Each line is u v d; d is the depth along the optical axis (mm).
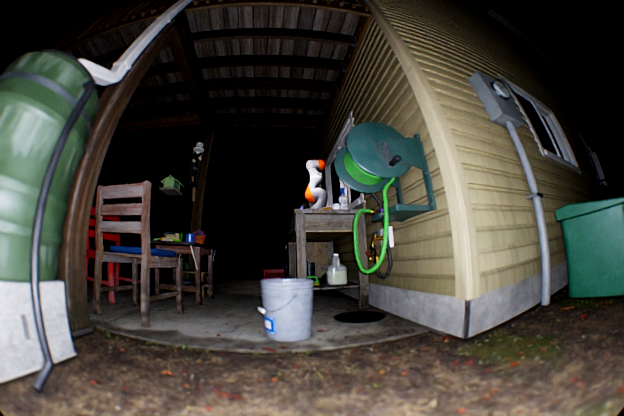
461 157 904
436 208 990
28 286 262
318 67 2075
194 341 818
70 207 611
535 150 1112
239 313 1480
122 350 552
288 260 2686
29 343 184
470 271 754
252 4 1181
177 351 680
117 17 994
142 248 1005
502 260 800
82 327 545
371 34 1476
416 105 1079
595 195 1356
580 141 1669
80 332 518
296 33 1652
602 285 433
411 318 1129
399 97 1281
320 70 2341
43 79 231
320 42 1884
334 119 2911
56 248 412
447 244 904
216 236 8991
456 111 1003
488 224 833
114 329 715
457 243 828
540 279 833
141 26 1212
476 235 797
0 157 167
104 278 2310
